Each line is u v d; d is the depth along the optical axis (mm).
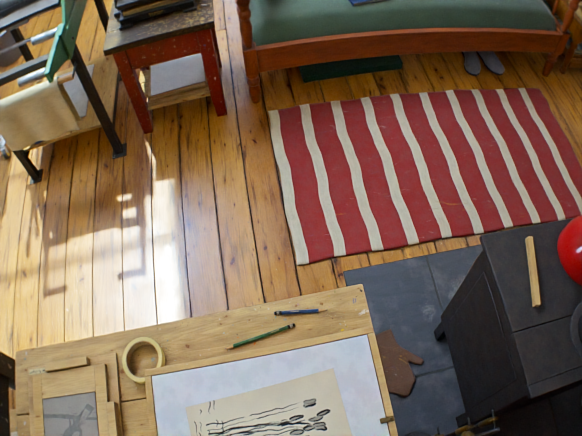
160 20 1759
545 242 1204
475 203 2069
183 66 2193
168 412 868
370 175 2125
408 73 2408
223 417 865
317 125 2247
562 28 2102
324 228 2023
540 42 2169
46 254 2006
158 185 2134
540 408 1707
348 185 2108
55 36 1426
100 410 946
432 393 1747
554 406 1706
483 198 2082
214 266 1968
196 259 1982
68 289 1935
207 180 2137
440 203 2070
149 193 2118
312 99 2325
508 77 2422
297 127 2243
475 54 2391
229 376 896
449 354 1805
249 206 2092
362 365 903
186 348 1026
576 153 2212
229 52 2507
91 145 2252
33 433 932
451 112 2288
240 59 2462
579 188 2113
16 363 1007
